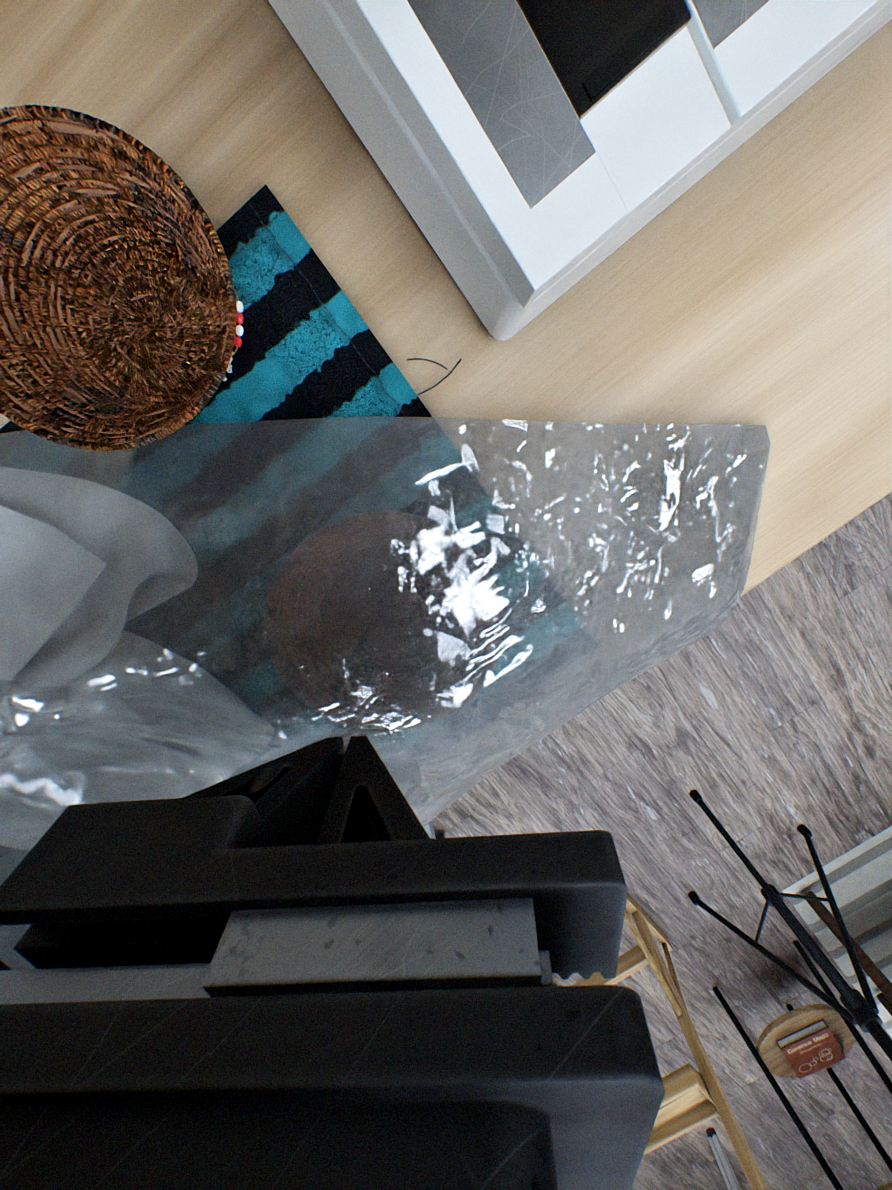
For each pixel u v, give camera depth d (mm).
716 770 1252
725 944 1452
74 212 148
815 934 1466
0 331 146
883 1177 1924
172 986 58
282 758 106
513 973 51
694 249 182
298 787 91
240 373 180
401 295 180
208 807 72
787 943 1471
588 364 192
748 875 1373
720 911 1409
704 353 194
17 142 127
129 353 173
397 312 181
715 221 180
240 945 57
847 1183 1919
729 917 1419
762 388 199
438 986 53
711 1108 982
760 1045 1321
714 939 1442
